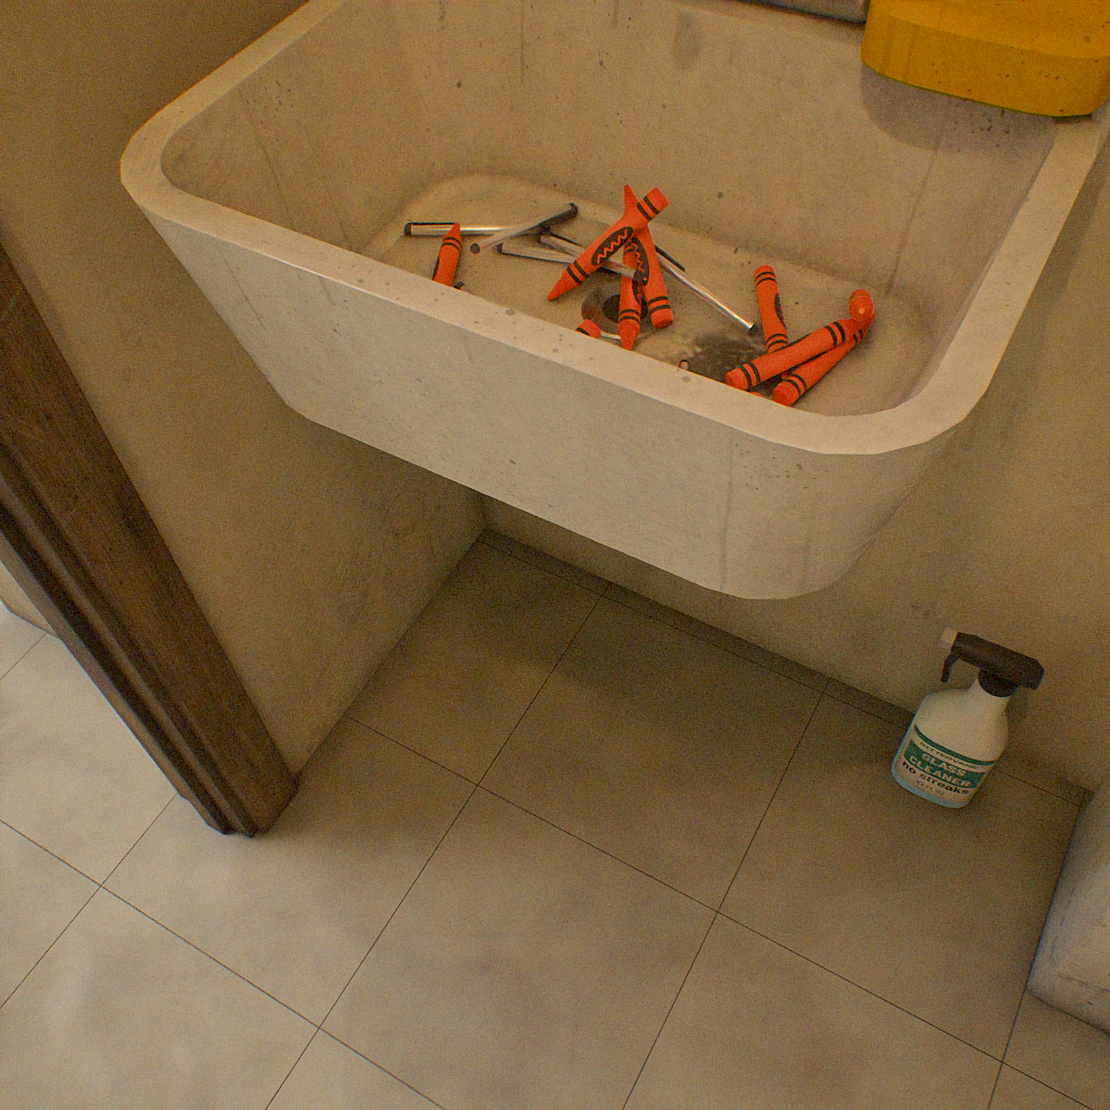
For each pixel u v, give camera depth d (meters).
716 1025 1.082
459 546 1.423
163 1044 1.092
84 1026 1.105
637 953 1.128
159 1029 1.101
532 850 1.199
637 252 0.707
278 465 0.993
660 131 0.724
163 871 1.200
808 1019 1.082
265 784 1.173
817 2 0.642
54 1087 1.072
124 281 0.747
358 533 1.172
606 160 0.758
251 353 0.657
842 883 1.163
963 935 1.126
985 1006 1.083
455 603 1.401
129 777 1.271
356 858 1.201
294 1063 1.076
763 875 1.172
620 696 1.310
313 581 1.128
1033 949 1.115
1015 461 0.930
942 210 0.660
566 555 1.421
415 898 1.171
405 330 0.528
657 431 0.488
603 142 0.750
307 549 1.093
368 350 0.567
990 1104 1.031
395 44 0.734
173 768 1.087
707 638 1.355
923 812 1.207
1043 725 1.173
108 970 1.138
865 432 0.449
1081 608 1.017
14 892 1.193
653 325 0.703
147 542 0.849
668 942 1.133
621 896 1.164
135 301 0.763
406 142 0.771
